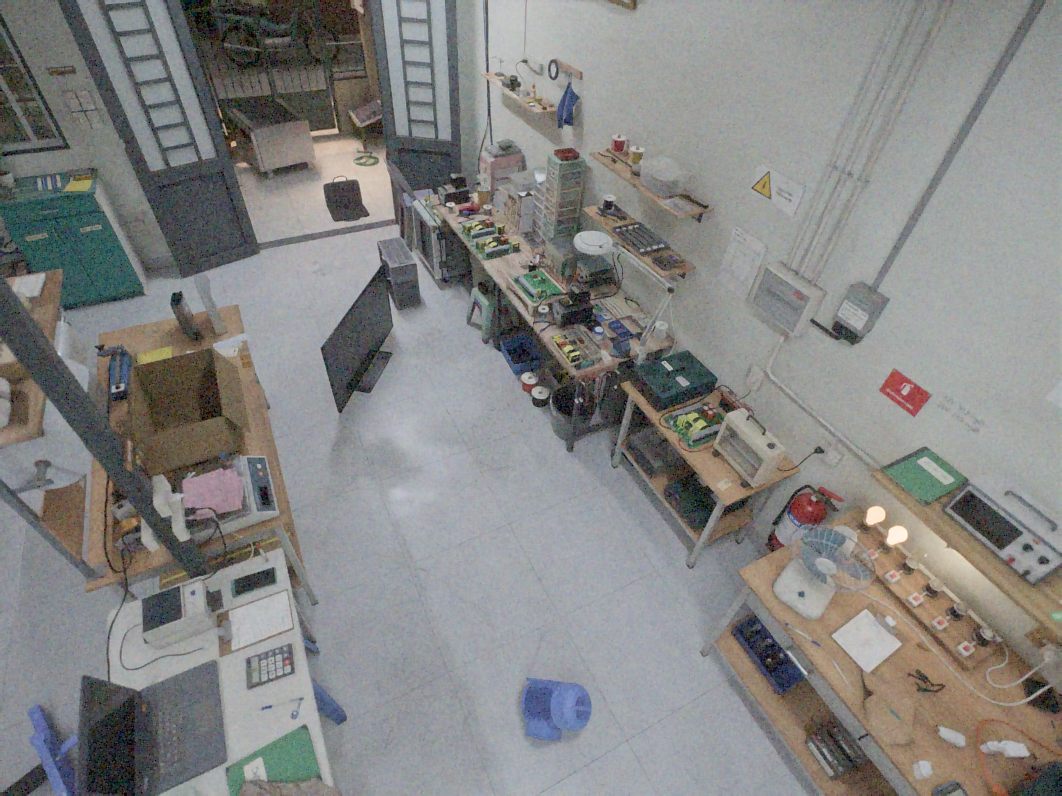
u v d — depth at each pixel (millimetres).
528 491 3340
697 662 2674
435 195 4804
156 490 1788
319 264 5004
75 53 3731
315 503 3217
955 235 1789
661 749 2408
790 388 2581
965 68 1640
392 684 2546
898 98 1824
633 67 2908
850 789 2164
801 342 2451
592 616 2812
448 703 2500
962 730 1803
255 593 2057
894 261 1987
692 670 2647
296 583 2620
